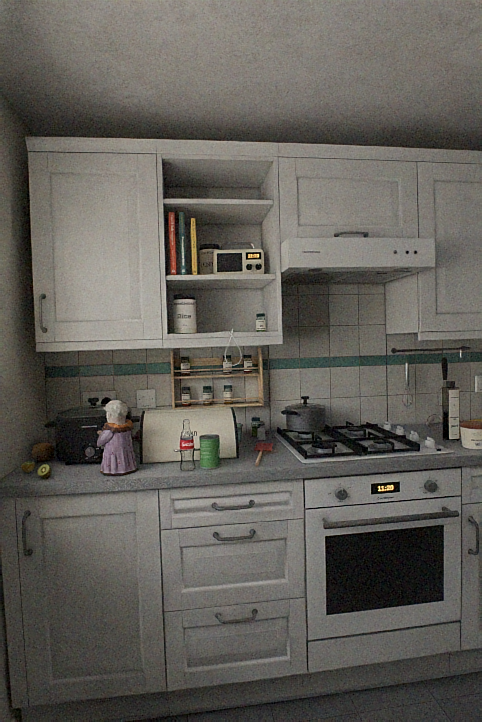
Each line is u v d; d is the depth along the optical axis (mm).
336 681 1599
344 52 1380
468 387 2184
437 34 1302
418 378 2147
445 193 1802
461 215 1814
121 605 1421
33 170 1588
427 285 1803
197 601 1452
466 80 1544
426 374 2152
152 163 1643
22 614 1385
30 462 1503
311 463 1513
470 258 1826
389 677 1627
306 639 1553
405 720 1466
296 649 1503
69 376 1932
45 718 1465
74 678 1413
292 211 1719
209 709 1536
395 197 1779
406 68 1469
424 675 1646
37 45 1300
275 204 1709
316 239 1612
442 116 1799
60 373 1926
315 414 1821
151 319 1662
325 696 1585
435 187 1802
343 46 1351
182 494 1434
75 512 1391
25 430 1668
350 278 1890
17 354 1615
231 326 2006
